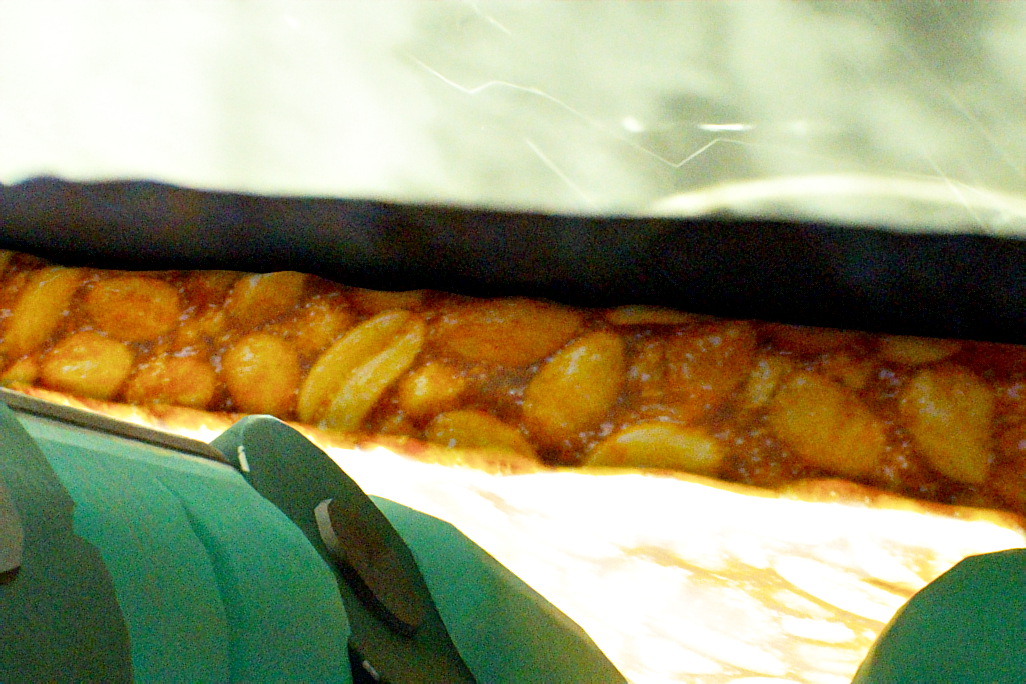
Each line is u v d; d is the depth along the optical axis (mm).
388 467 153
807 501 134
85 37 143
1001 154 118
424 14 126
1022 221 123
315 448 99
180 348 163
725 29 117
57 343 169
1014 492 127
